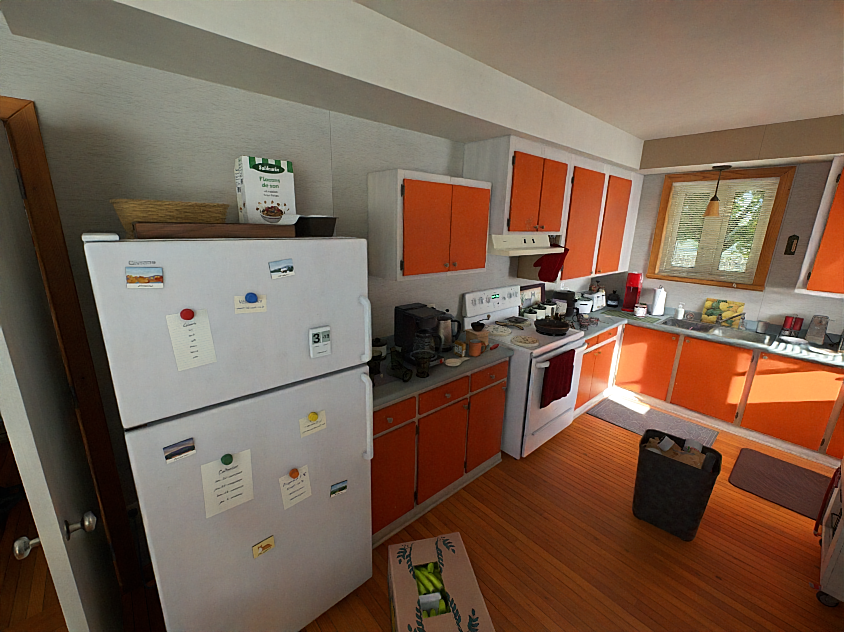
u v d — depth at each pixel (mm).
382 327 2421
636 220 3989
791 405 2874
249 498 1200
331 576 1521
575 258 3170
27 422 789
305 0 1269
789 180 3062
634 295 4002
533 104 2235
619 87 2167
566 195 2884
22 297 961
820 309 3055
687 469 1974
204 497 1101
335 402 1351
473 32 1585
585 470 2651
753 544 2063
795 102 2342
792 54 1708
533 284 3541
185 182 1541
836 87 2083
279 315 1140
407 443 1986
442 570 1617
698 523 2022
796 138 2732
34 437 808
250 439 1160
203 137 1550
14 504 2022
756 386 3017
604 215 3392
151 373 944
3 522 2080
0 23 1140
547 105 2333
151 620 1597
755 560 1963
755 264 3397
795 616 1683
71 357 1402
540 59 1827
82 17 1049
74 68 1263
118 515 1616
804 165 2998
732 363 3112
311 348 1221
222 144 1601
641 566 1911
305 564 1415
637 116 2724
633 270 4089
